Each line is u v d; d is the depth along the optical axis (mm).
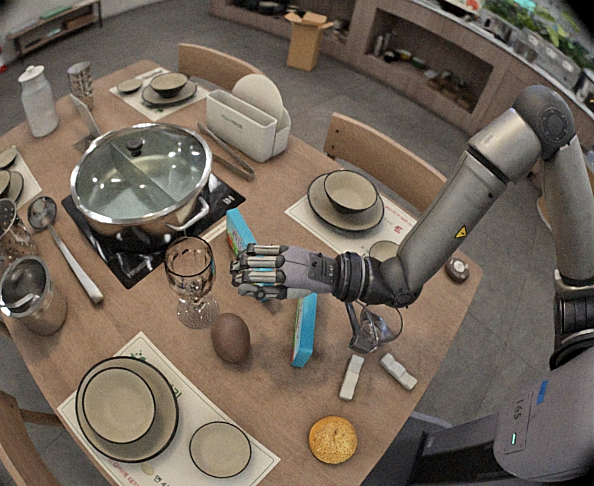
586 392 236
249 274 402
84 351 480
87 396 397
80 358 472
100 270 569
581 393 243
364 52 2680
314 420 479
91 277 558
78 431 401
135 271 581
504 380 1297
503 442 343
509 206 2040
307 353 468
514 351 1393
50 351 464
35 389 999
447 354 1354
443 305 629
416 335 584
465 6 2153
